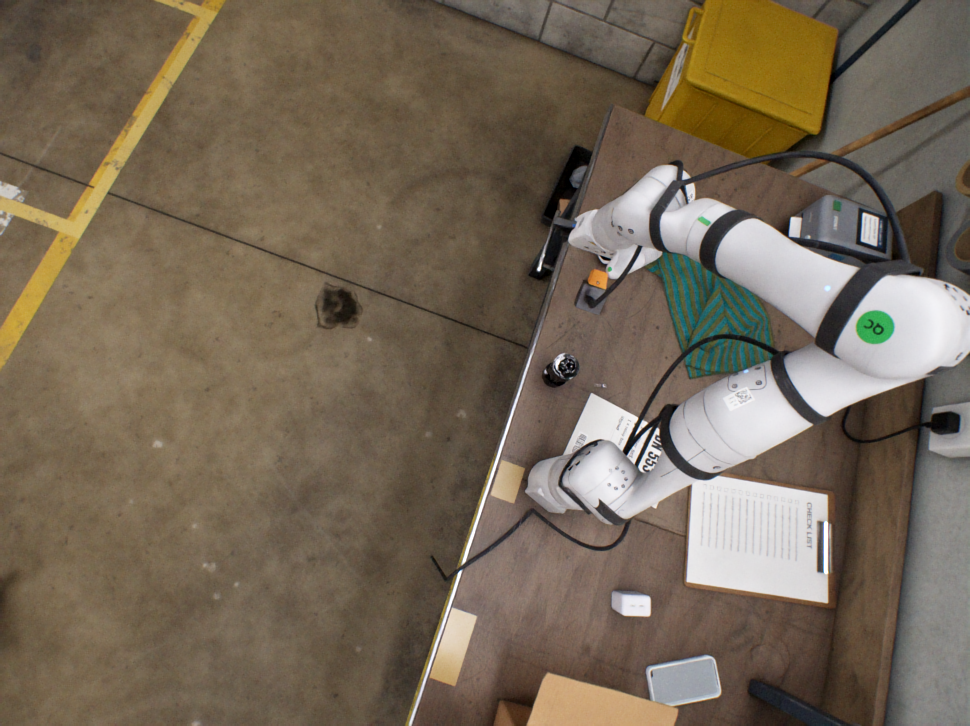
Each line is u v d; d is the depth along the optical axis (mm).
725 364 1188
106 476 1799
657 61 2333
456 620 1001
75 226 1980
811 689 1053
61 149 2043
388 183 2182
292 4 2325
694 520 1098
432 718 958
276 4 2315
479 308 2107
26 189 1990
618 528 1079
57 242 1958
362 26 2344
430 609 1833
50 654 1661
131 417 1853
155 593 1738
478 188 2228
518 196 2243
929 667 911
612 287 798
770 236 562
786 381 573
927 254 1191
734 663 1046
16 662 1644
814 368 571
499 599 1019
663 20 2151
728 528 1103
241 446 1877
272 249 2056
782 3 1941
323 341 1999
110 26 2191
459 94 2324
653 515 1094
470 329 2082
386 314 2054
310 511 1857
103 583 1725
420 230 2152
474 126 2296
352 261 2086
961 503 959
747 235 578
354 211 2135
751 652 1055
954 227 1186
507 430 1098
